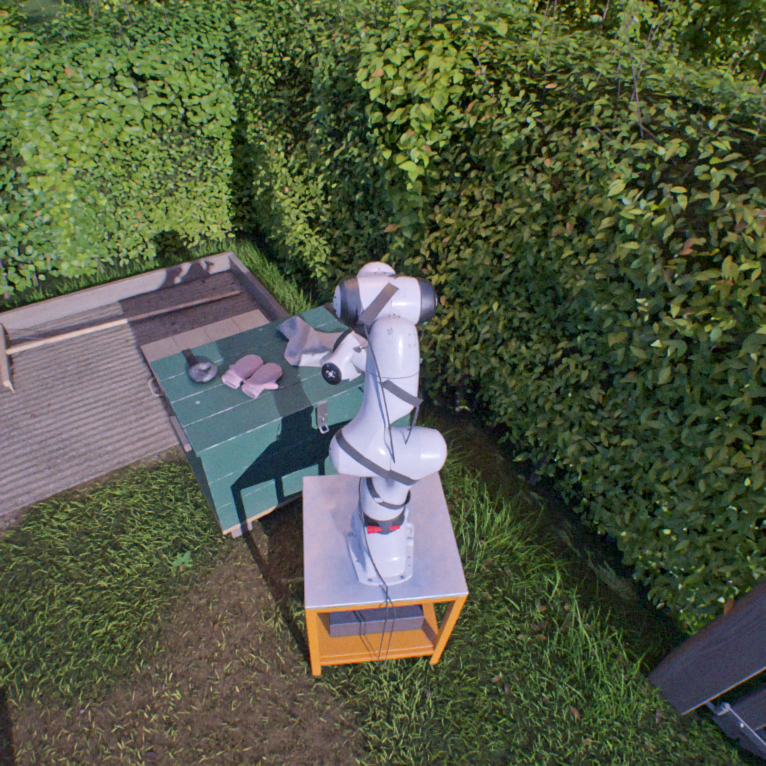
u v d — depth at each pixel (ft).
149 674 4.862
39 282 10.264
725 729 4.407
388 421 3.223
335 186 8.432
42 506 6.249
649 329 4.012
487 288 6.057
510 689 4.940
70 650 4.962
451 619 4.260
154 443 7.150
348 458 3.388
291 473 5.954
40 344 8.347
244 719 4.620
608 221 3.962
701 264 3.856
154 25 8.799
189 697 4.731
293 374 5.708
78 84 8.248
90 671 4.827
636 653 5.235
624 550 5.609
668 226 3.886
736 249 3.253
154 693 4.730
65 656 4.911
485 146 5.524
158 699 4.692
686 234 3.623
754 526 4.339
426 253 6.713
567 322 5.475
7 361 7.936
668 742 4.548
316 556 4.086
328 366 4.566
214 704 4.702
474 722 4.662
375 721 4.675
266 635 5.251
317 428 5.714
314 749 4.463
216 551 5.961
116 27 8.681
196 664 4.975
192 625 5.276
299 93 8.791
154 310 9.635
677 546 4.538
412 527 4.303
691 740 4.506
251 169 11.132
